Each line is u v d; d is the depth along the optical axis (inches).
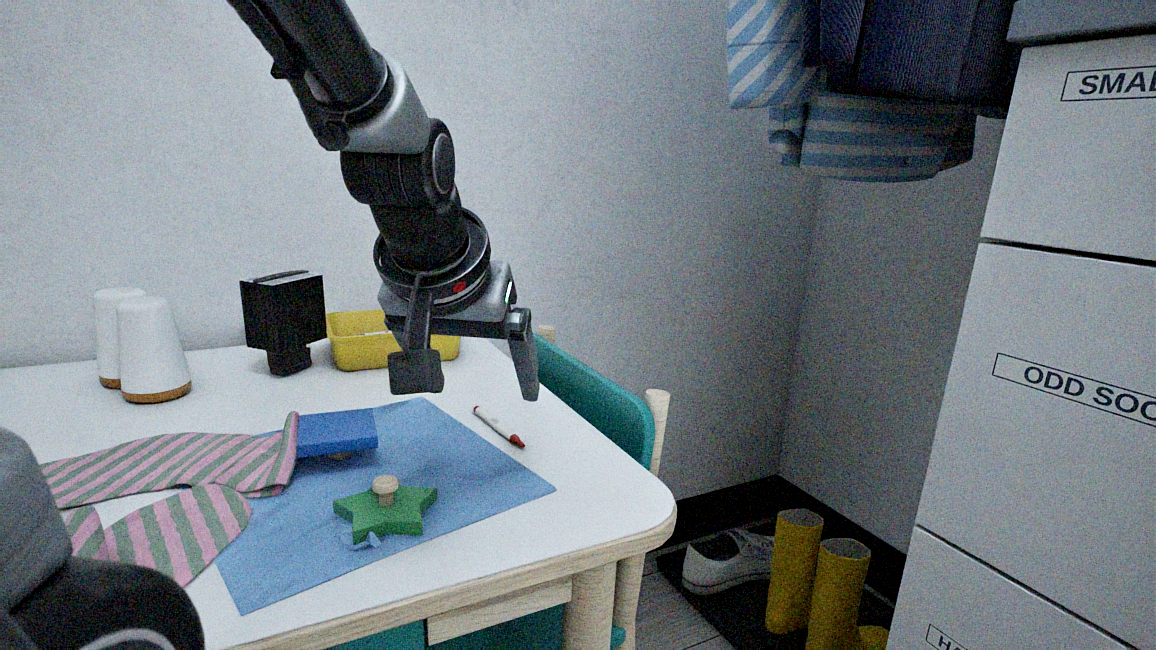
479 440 22.24
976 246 37.32
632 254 41.16
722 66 40.22
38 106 26.08
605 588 19.46
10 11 24.92
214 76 28.47
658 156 39.97
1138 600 18.32
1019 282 20.27
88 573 4.88
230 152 29.56
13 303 27.53
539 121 35.84
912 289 41.22
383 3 30.67
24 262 27.30
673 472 48.41
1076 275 18.86
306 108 9.72
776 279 47.56
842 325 46.42
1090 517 19.18
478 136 34.53
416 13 31.44
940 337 39.86
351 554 15.92
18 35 25.21
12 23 25.04
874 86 22.11
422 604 14.75
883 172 28.68
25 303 27.72
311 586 14.75
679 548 49.93
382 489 16.93
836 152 27.16
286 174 30.87
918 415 41.76
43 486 4.78
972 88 27.07
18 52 25.35
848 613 36.10
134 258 29.05
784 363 50.54
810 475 50.69
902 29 21.66
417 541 16.52
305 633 13.62
